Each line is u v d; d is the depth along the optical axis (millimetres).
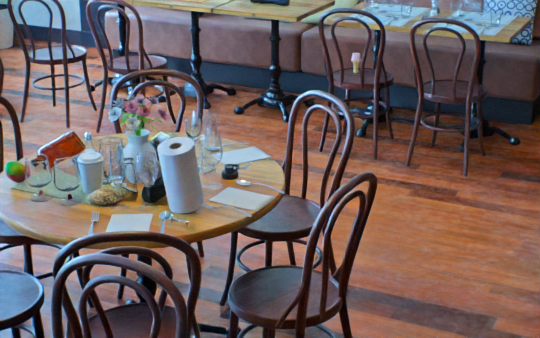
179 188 3219
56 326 2625
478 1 6920
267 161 3755
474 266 4565
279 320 3155
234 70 7508
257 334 3975
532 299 4259
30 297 3330
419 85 5709
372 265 4575
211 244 4794
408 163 5827
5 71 7939
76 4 8683
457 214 5149
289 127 4172
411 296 4285
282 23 7356
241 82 7514
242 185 3502
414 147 6165
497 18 6208
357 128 6530
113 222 3194
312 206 4091
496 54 6498
